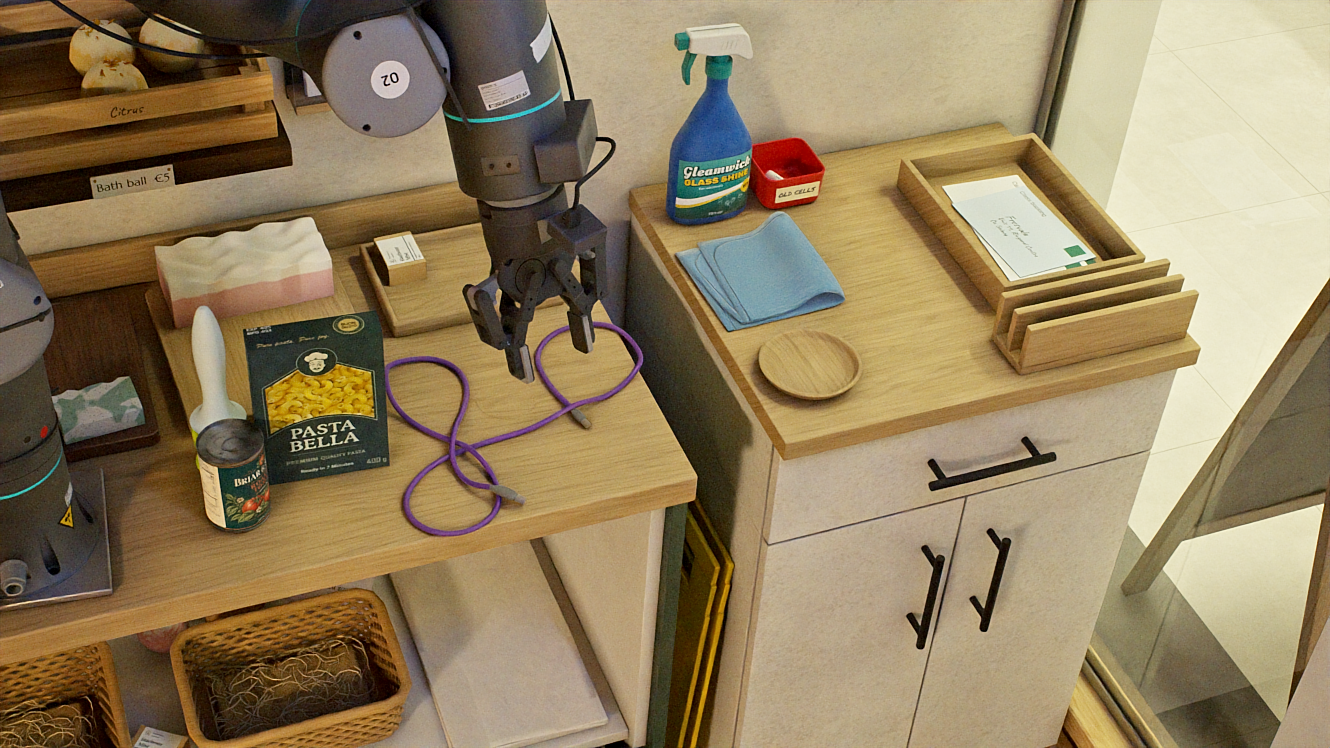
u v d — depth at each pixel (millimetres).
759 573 2262
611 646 2381
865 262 2326
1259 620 3132
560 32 2218
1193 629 3108
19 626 1816
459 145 1505
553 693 2401
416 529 1943
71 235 2152
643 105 2335
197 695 2371
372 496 1975
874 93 2464
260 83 1852
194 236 2196
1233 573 3209
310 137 2185
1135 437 2347
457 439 2047
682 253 2308
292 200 2233
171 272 2117
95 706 2348
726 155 2301
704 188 2322
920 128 2536
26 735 2280
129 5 1955
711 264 2291
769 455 2142
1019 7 2460
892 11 2385
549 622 2489
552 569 2577
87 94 1843
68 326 2121
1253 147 4196
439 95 1453
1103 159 2710
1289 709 2268
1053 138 2612
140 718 2348
